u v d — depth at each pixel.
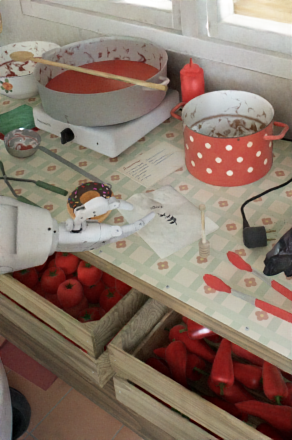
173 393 1.278
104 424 1.602
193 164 1.244
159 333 1.541
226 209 1.164
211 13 1.418
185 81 1.369
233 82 1.426
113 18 1.612
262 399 1.433
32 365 1.776
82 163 1.338
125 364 1.350
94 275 1.686
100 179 1.279
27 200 1.207
